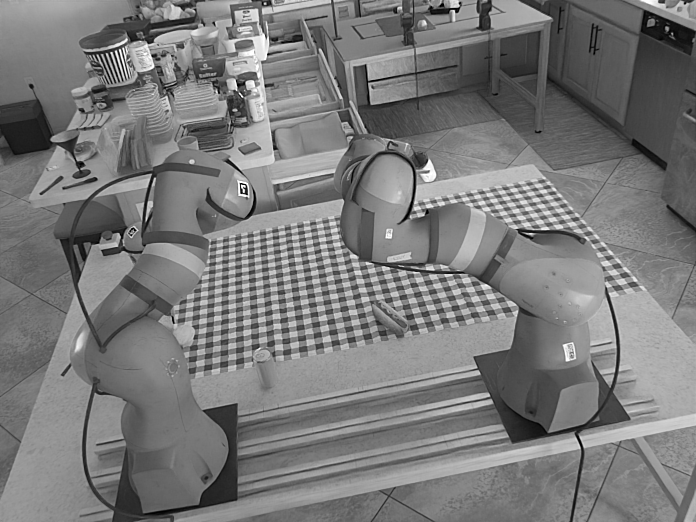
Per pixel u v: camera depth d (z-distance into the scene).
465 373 1.578
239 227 2.384
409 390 1.566
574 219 2.139
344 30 4.170
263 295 2.014
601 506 2.027
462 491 2.133
